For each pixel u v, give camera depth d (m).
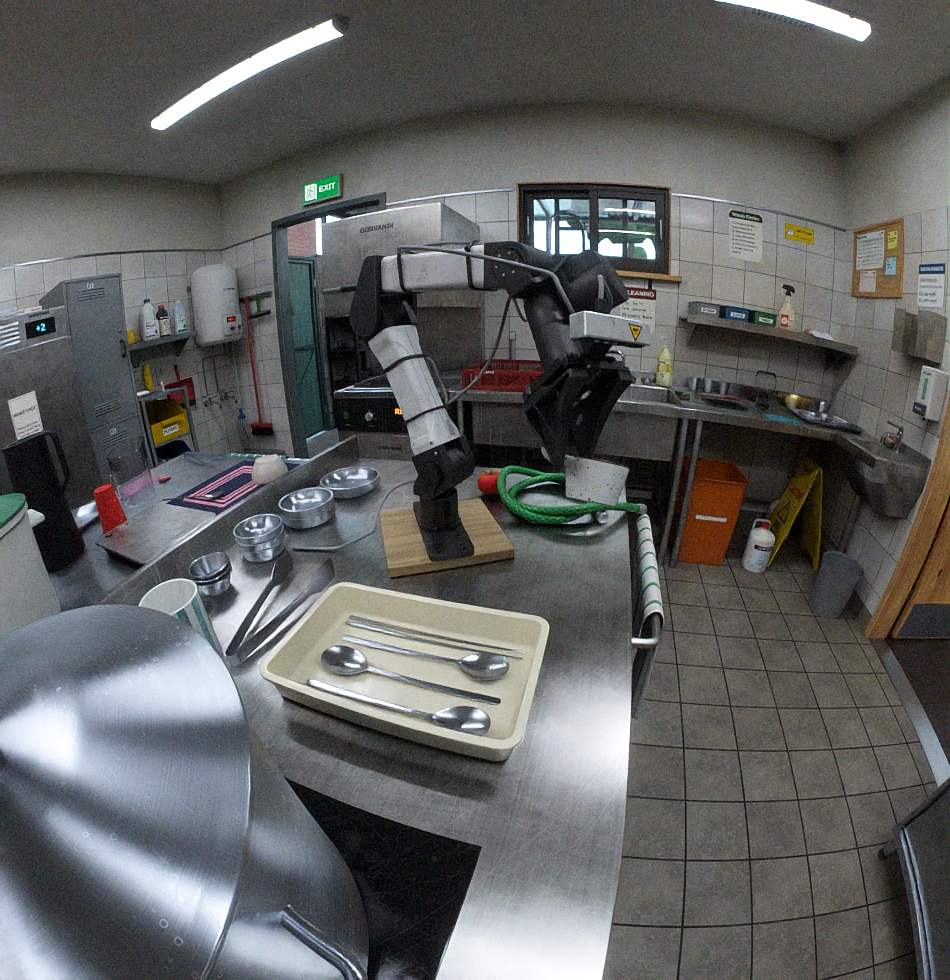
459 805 0.310
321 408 4.511
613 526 0.756
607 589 0.588
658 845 0.874
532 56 1.216
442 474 0.626
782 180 1.540
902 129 0.731
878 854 0.617
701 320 1.870
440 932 0.205
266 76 1.118
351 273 1.795
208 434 2.970
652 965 0.567
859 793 0.830
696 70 1.101
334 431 4.630
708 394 2.031
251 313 2.811
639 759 1.146
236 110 1.346
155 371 2.350
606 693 0.420
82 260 1.527
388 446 2.169
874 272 1.342
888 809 0.733
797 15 0.459
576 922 0.211
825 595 1.606
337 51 1.059
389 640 0.497
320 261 3.889
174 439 2.239
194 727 0.128
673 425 1.832
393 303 0.587
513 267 0.431
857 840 0.693
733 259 1.869
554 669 0.456
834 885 0.601
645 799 1.015
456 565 0.642
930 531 1.164
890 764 0.873
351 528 0.761
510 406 2.012
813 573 1.969
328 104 1.550
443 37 1.057
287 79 1.197
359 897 0.209
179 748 0.116
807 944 0.482
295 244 6.142
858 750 0.974
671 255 1.973
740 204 1.696
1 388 0.971
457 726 0.383
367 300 0.559
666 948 0.601
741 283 1.916
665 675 1.459
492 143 1.912
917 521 1.183
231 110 1.329
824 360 1.930
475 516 0.758
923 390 1.057
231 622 0.515
